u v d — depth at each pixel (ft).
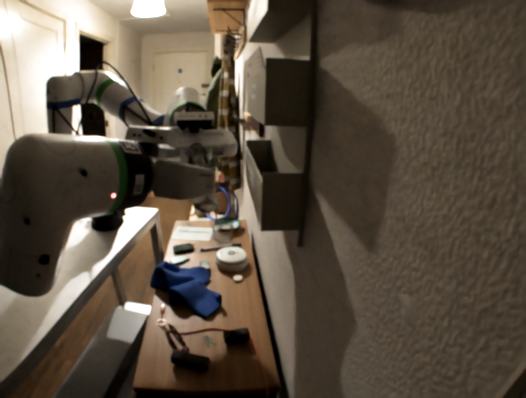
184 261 3.003
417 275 0.537
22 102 4.729
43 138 0.785
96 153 0.967
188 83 14.661
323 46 1.036
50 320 2.024
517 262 0.295
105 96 2.908
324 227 1.128
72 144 0.884
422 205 0.529
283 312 1.911
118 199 1.092
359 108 0.794
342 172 0.944
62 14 5.638
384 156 0.676
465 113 0.389
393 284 0.629
